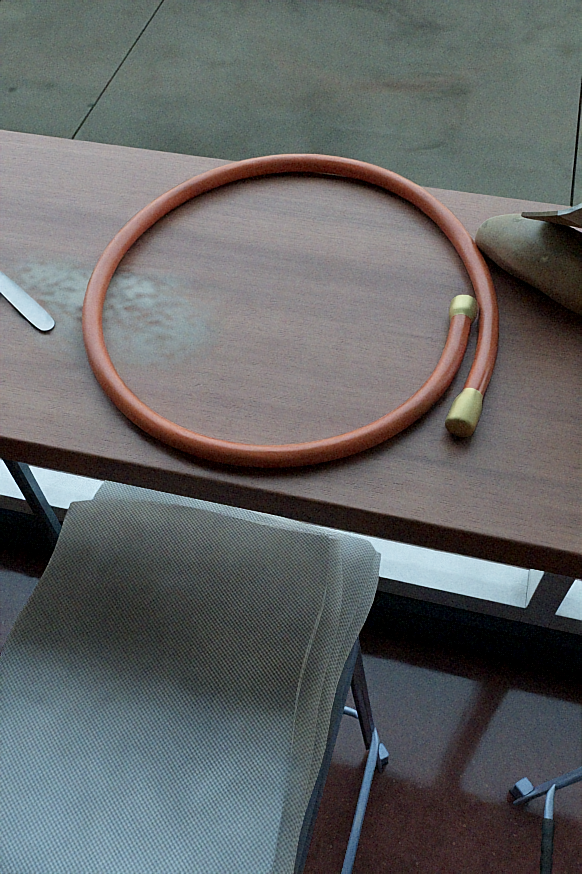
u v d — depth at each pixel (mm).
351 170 728
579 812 1409
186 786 641
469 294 652
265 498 559
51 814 625
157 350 628
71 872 603
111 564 748
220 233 702
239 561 755
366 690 984
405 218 706
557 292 612
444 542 546
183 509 791
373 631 1607
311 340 629
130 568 746
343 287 661
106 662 700
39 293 668
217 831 620
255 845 615
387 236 694
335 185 734
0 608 1661
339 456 557
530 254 616
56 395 606
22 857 609
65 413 596
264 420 587
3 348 634
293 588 739
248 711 673
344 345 625
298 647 705
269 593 737
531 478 552
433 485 551
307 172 746
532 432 573
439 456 564
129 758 650
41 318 649
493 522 533
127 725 666
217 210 720
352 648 807
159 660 699
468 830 1398
